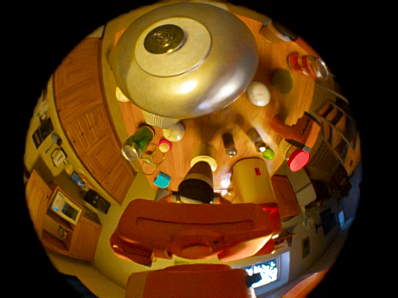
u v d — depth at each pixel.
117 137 1.399
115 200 1.393
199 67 0.085
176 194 0.174
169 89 0.111
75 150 0.612
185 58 0.074
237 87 0.105
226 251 0.083
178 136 0.279
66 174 0.710
